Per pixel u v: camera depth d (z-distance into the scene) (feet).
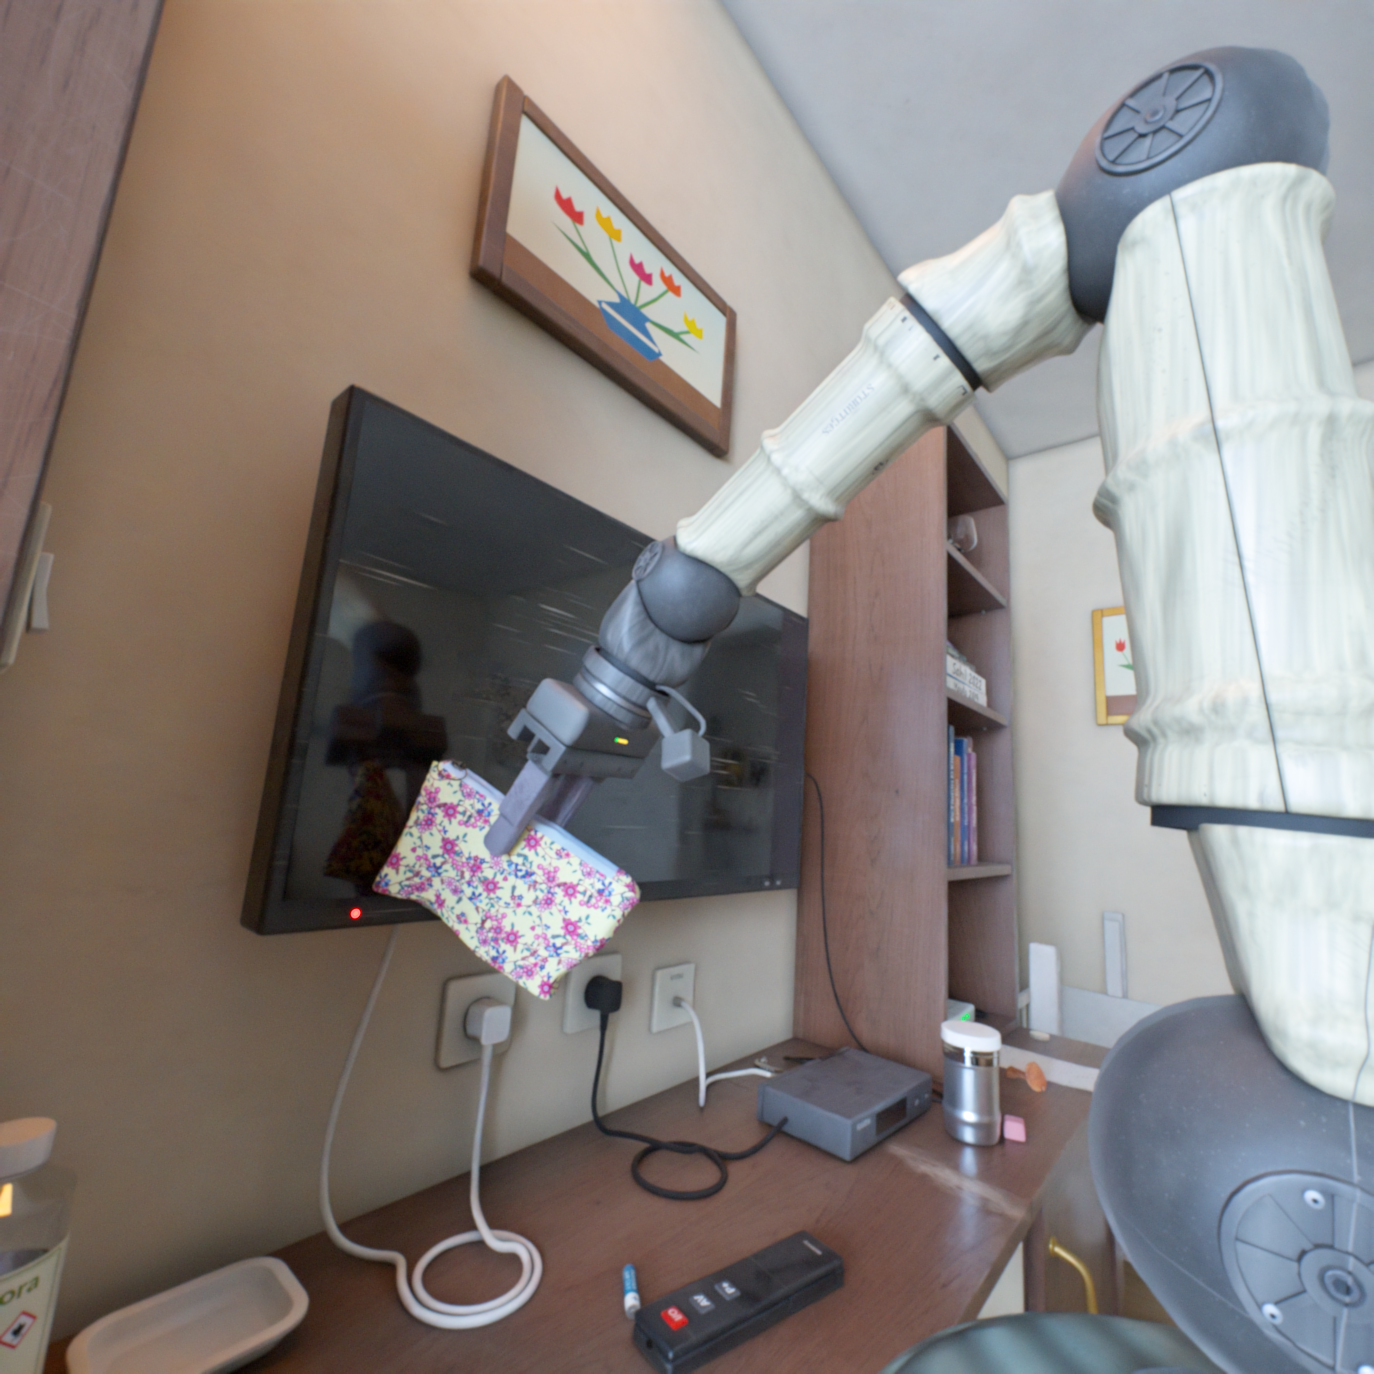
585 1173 2.203
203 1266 1.628
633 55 3.178
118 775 1.562
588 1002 2.556
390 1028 2.012
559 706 1.403
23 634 1.454
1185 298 0.807
